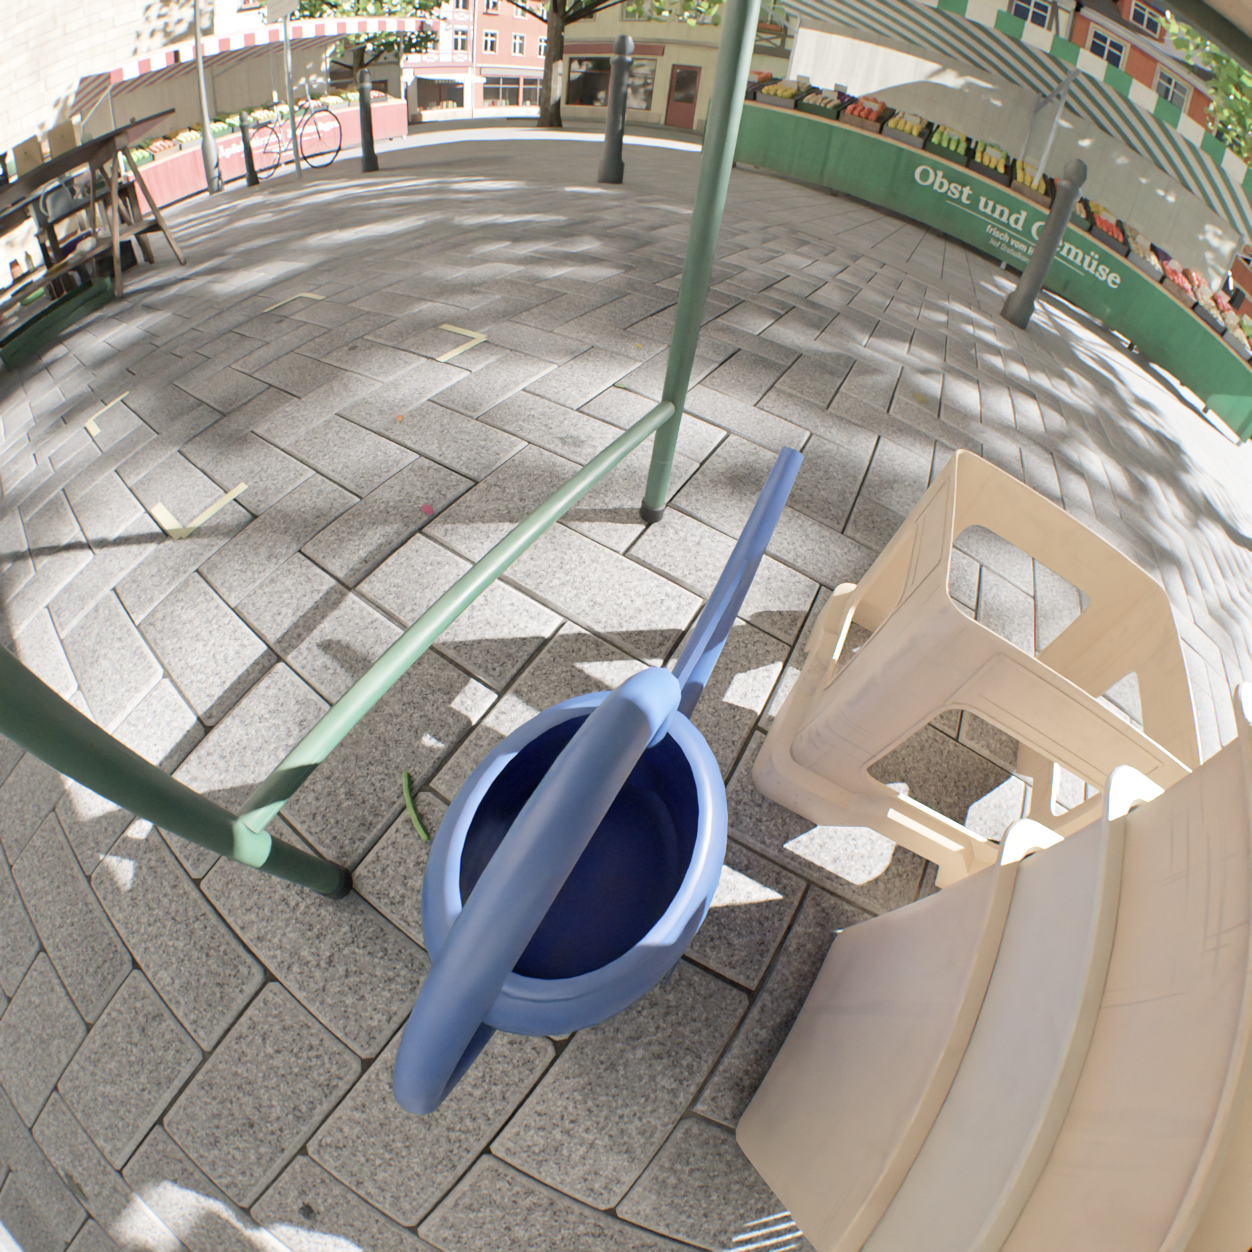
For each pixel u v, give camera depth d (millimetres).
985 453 868
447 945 106
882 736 328
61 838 314
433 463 666
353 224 1602
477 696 474
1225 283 2508
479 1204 219
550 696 481
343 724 274
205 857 348
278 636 488
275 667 467
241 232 1759
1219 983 51
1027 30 1157
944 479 339
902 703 299
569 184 2195
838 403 878
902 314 1353
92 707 404
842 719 342
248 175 3338
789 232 1903
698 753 233
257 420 718
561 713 239
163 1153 170
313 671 469
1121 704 530
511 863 109
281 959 313
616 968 176
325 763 418
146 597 496
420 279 1117
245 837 225
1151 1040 63
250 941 316
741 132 3588
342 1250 165
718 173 308
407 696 467
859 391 926
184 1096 216
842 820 397
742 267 1370
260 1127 222
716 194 323
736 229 1762
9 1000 189
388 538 579
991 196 2808
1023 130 3114
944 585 251
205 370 833
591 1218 219
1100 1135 53
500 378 809
